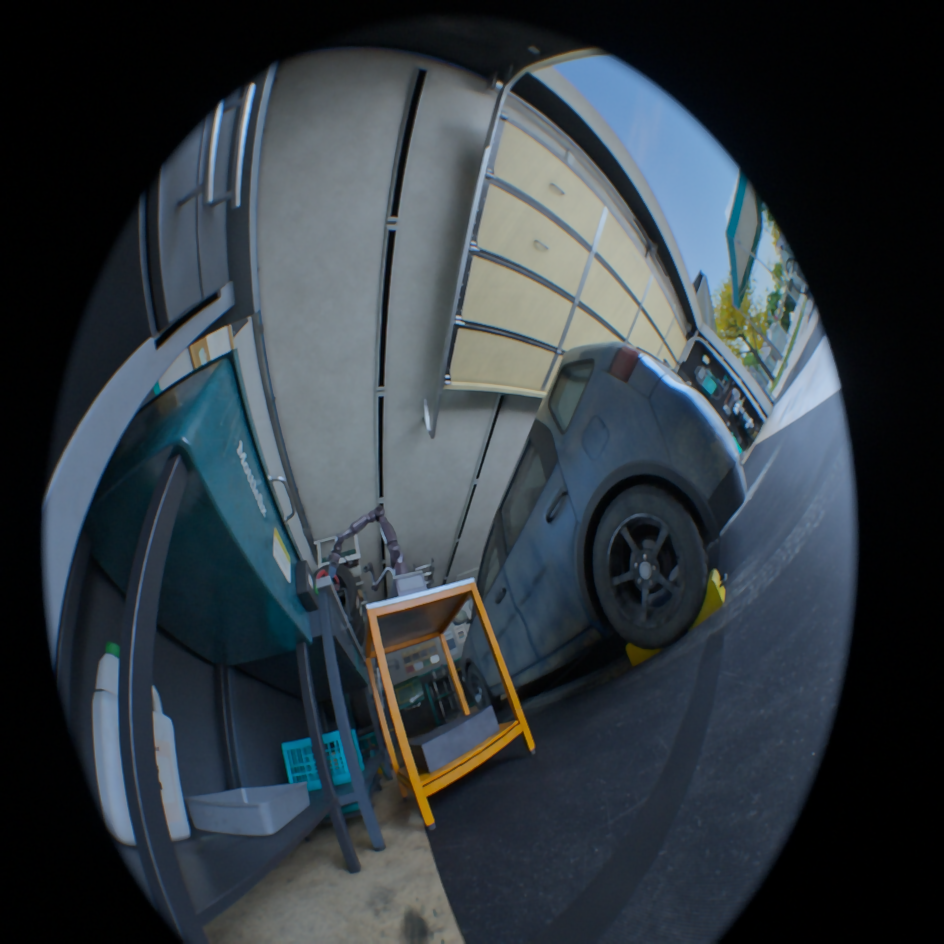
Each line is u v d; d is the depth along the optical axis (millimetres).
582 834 256
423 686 6043
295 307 1167
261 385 1384
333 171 571
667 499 637
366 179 714
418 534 3962
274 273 895
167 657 309
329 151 437
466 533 4605
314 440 2051
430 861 390
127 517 116
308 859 412
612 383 796
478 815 552
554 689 1800
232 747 429
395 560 1326
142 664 65
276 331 1202
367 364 1806
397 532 3685
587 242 1222
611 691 833
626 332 2124
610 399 821
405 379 2074
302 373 1560
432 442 2772
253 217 124
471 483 3621
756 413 1418
